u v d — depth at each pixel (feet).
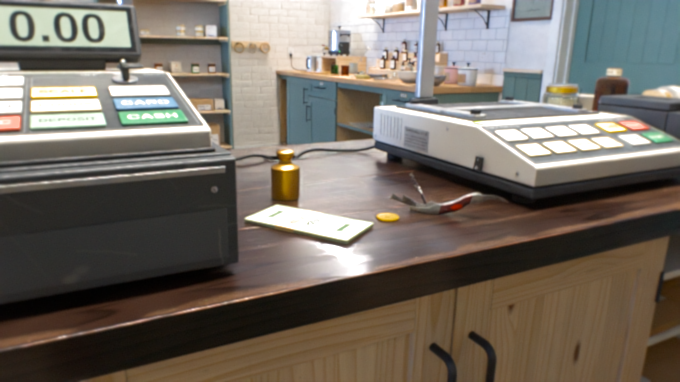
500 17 11.481
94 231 1.338
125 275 1.407
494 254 1.838
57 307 1.352
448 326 1.953
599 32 9.848
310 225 1.966
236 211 1.514
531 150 2.306
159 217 1.407
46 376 1.219
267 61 17.920
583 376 2.518
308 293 1.509
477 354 2.072
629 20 9.312
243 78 17.672
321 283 1.523
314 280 1.536
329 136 15.190
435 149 2.775
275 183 2.317
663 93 4.796
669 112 2.829
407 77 11.853
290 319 1.502
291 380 1.701
